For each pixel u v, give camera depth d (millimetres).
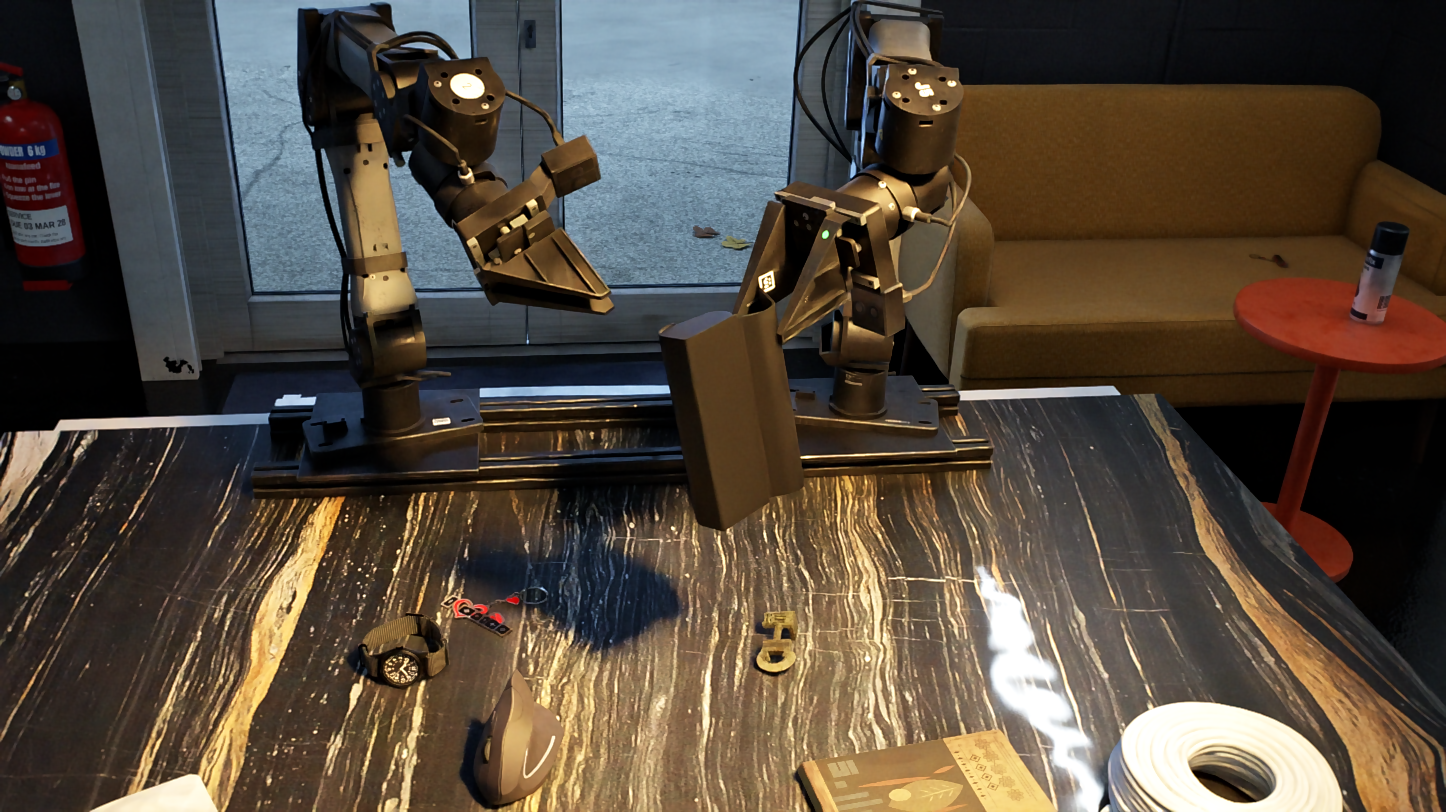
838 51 3461
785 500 1471
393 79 1128
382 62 1146
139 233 3309
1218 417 3567
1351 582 2919
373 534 1381
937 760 1101
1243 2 3495
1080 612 1314
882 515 1453
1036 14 3431
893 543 1406
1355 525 3123
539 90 3419
